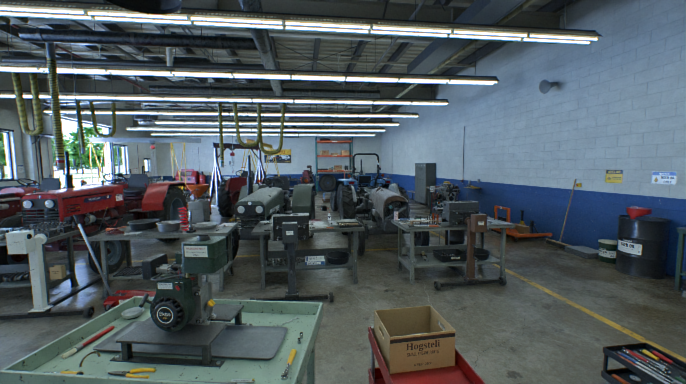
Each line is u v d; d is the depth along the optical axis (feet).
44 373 3.995
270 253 15.626
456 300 12.516
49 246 15.612
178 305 4.819
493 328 10.354
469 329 10.307
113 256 16.478
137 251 20.338
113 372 4.298
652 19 15.556
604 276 14.996
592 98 18.848
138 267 14.524
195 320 4.935
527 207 24.510
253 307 6.093
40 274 11.023
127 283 14.724
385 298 12.773
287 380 4.160
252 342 5.045
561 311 11.495
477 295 12.973
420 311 5.821
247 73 20.539
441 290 13.527
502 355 8.889
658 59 15.332
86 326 5.258
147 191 21.064
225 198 31.660
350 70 32.704
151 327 4.892
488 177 29.572
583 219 19.628
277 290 13.710
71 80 34.956
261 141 31.567
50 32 17.130
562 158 21.114
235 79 38.603
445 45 19.804
